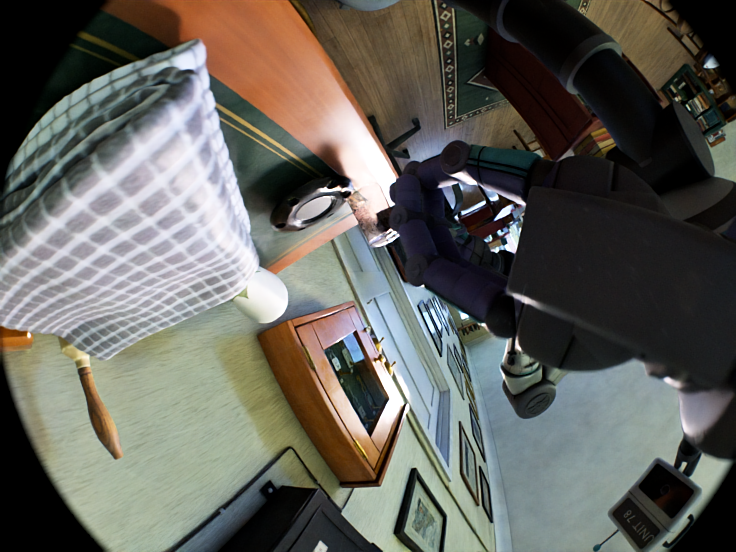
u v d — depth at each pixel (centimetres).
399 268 214.8
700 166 6.0
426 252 7.9
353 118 13.3
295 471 31.7
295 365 39.5
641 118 10.7
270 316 29.5
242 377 34.1
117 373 14.2
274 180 15.7
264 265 31.4
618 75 10.2
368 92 101.2
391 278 198.4
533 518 106.2
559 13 10.1
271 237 24.5
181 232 6.1
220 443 23.3
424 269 7.6
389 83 99.3
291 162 14.8
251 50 5.7
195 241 7.0
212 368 29.3
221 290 12.2
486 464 202.5
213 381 28.3
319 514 21.5
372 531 34.6
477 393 394.9
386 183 25.2
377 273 177.6
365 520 35.8
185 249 6.9
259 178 14.6
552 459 163.5
